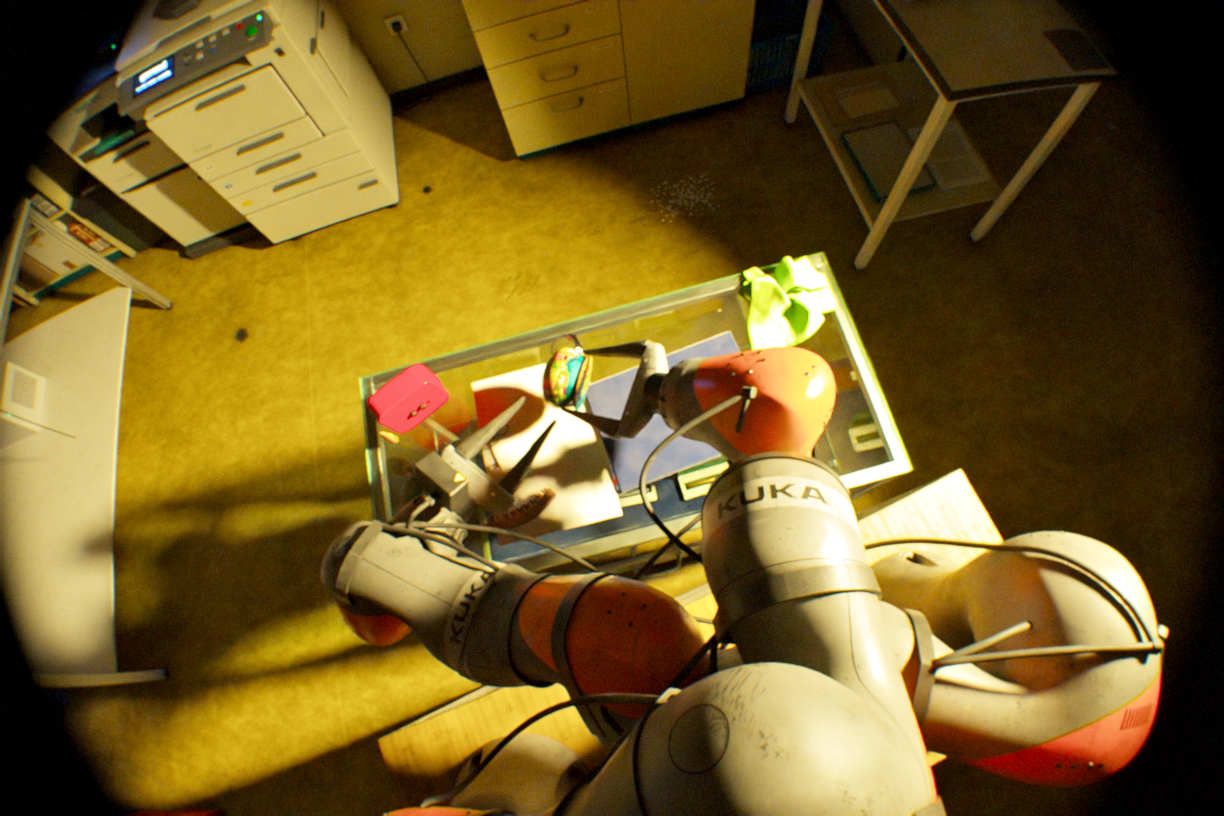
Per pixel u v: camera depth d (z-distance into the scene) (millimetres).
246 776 1746
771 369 568
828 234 2117
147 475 2142
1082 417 1800
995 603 486
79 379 2061
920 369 1919
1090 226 2010
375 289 2272
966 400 1868
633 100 2142
